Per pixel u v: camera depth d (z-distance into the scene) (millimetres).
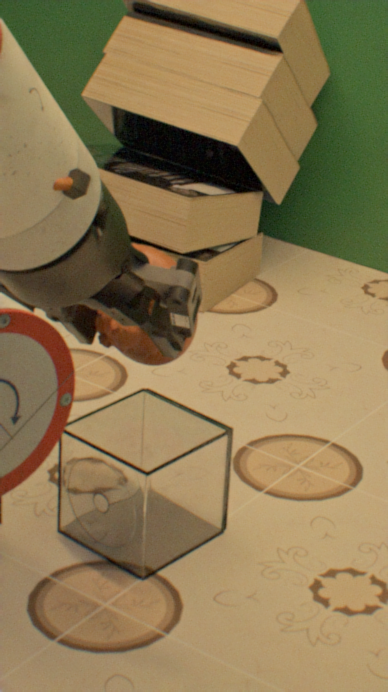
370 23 1310
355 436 1079
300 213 1409
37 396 565
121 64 1314
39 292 762
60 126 694
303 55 1296
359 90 1336
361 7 1311
